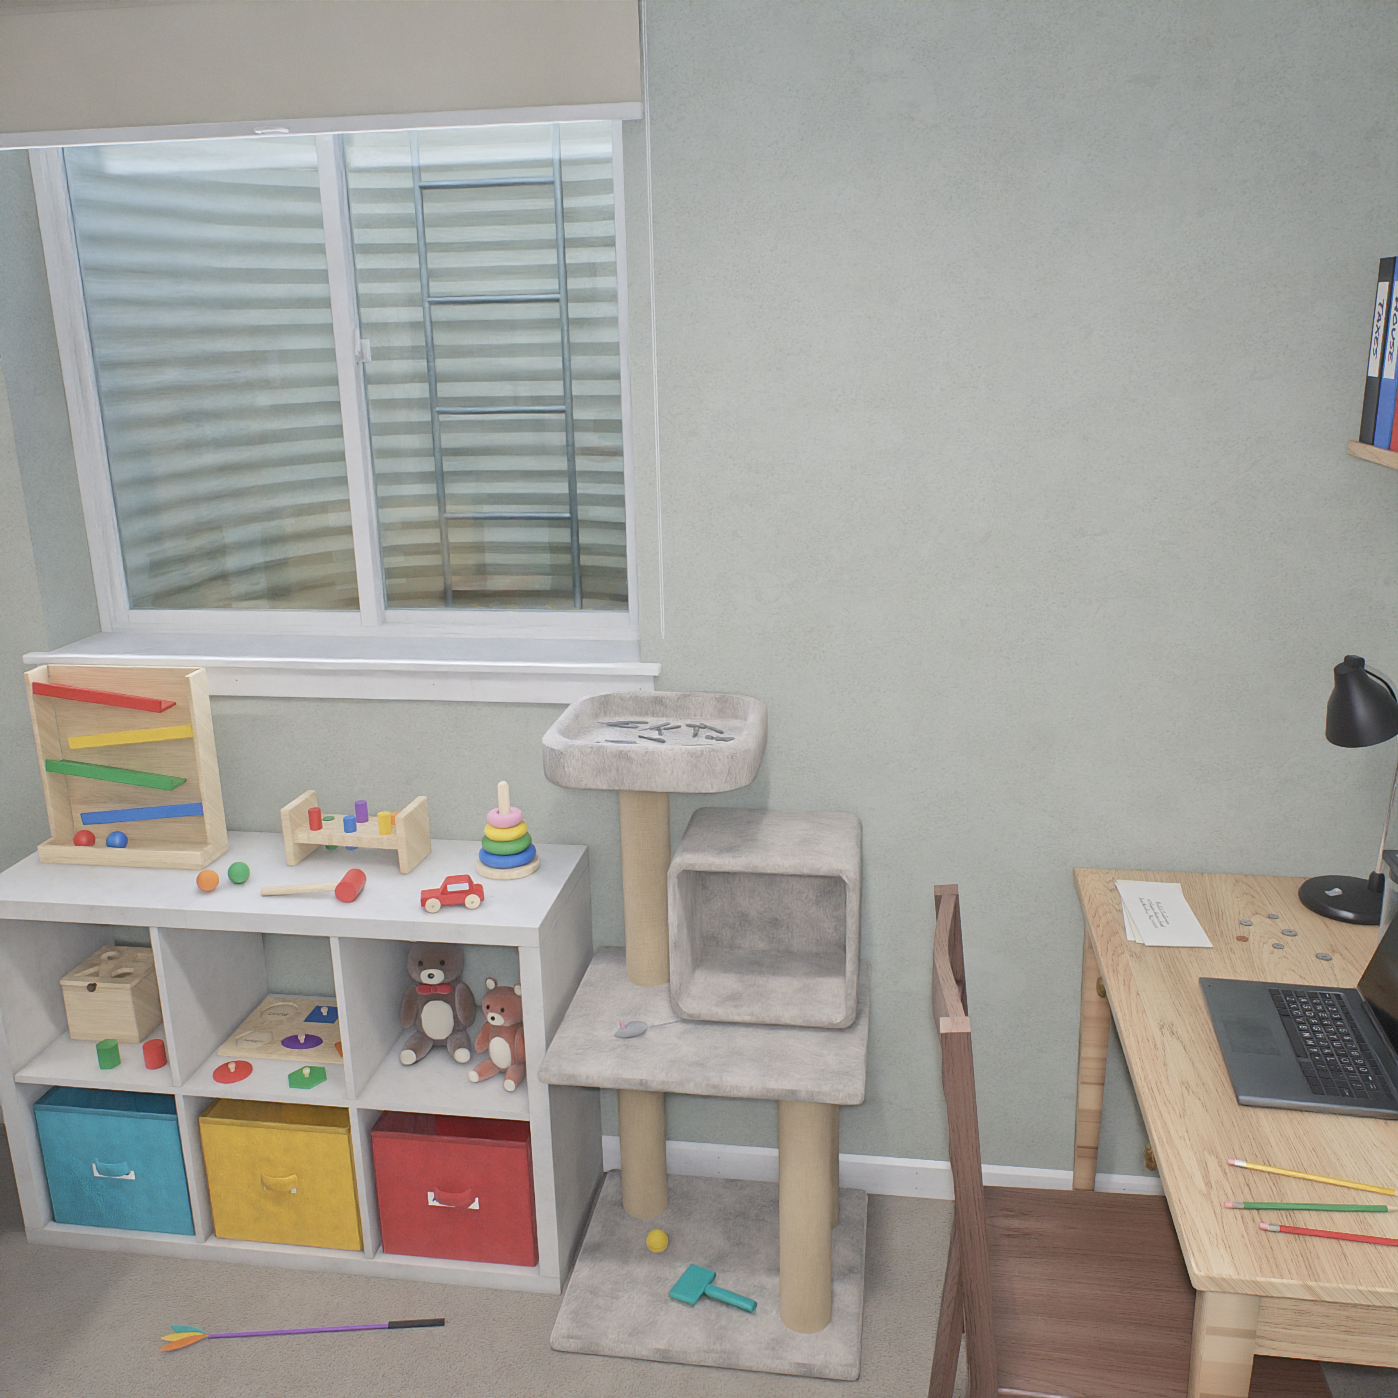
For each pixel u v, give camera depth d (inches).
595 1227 99.77
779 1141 86.24
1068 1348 65.53
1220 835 92.79
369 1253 96.65
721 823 91.96
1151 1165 65.88
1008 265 84.51
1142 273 83.40
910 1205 103.51
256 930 90.14
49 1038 101.17
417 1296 95.01
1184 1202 58.49
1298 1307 55.62
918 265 85.36
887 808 96.12
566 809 100.20
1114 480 87.19
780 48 83.04
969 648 91.87
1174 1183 59.78
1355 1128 63.47
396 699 99.86
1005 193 83.35
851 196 84.83
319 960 107.50
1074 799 93.72
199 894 92.91
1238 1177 60.09
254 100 88.33
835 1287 93.03
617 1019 90.21
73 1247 100.79
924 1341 89.76
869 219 85.05
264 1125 95.62
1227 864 93.30
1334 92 78.95
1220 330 83.62
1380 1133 63.04
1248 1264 54.61
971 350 86.31
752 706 90.80
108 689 98.69
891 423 88.42
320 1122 109.13
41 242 101.36
